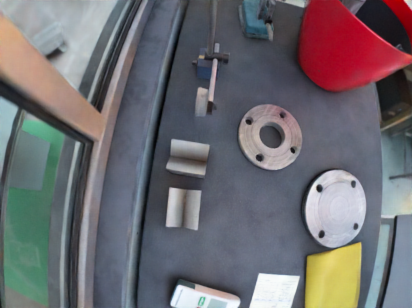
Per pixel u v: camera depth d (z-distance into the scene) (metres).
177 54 0.548
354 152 0.499
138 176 0.373
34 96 0.168
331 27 0.327
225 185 0.483
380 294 0.621
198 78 0.533
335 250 0.447
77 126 0.261
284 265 0.447
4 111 0.536
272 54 0.551
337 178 0.463
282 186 0.483
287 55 0.552
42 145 1.114
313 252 0.452
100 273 0.334
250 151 0.473
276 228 0.465
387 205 1.341
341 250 0.447
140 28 0.407
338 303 0.416
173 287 0.439
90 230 0.322
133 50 0.400
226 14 0.580
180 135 0.504
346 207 0.448
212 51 0.456
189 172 0.428
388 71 0.325
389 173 1.392
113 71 0.361
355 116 0.519
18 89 0.152
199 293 0.394
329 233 0.439
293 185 0.483
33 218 1.103
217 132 0.506
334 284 0.427
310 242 0.457
